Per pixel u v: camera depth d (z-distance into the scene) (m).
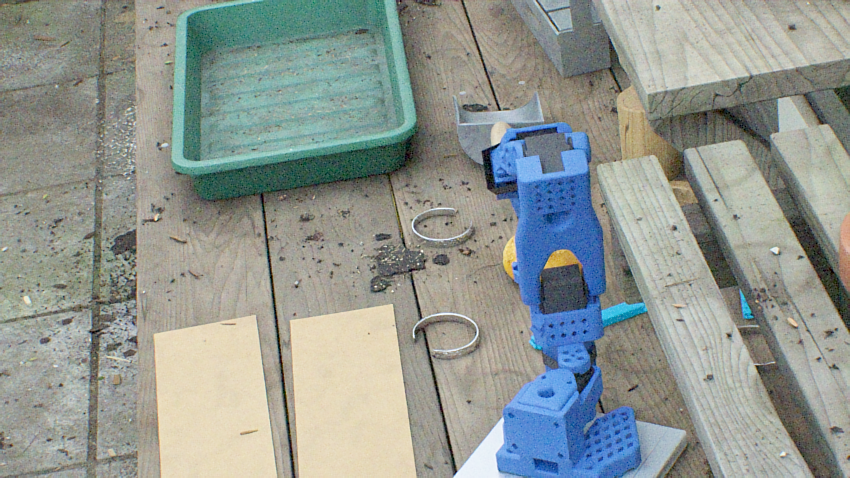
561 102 2.114
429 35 2.290
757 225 1.016
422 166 2.037
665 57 1.273
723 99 1.245
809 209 1.031
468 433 1.652
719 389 0.905
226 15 2.310
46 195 3.926
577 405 1.531
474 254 1.883
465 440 1.644
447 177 2.012
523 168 1.473
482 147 2.000
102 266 3.678
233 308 1.858
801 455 1.573
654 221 1.032
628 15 1.330
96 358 3.427
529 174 1.469
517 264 1.551
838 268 0.992
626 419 1.590
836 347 0.920
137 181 2.088
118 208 3.852
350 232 1.946
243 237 1.964
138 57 2.340
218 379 1.760
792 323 0.938
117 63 4.397
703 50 1.274
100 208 3.865
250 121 2.158
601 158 2.004
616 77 2.148
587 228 1.508
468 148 2.000
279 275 1.896
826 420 0.876
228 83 2.248
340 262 1.902
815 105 1.731
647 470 1.558
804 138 1.083
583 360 1.559
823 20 1.288
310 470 1.634
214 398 1.736
